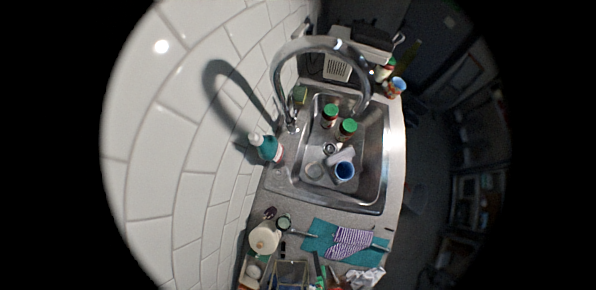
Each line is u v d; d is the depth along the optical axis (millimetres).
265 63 252
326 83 538
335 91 516
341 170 498
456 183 964
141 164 55
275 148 310
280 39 273
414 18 603
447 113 1331
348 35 328
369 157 515
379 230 329
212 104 149
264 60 243
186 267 85
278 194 386
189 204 125
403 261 828
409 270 751
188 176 125
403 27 772
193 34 73
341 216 356
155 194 70
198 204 144
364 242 308
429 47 796
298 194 383
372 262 284
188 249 105
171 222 88
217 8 79
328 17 918
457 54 568
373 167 459
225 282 190
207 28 86
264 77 270
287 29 283
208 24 83
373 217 347
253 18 149
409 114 1441
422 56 962
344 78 474
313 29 551
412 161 1253
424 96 1403
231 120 202
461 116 1010
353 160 524
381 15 704
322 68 575
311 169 576
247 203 333
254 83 239
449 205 979
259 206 373
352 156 532
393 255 886
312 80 546
